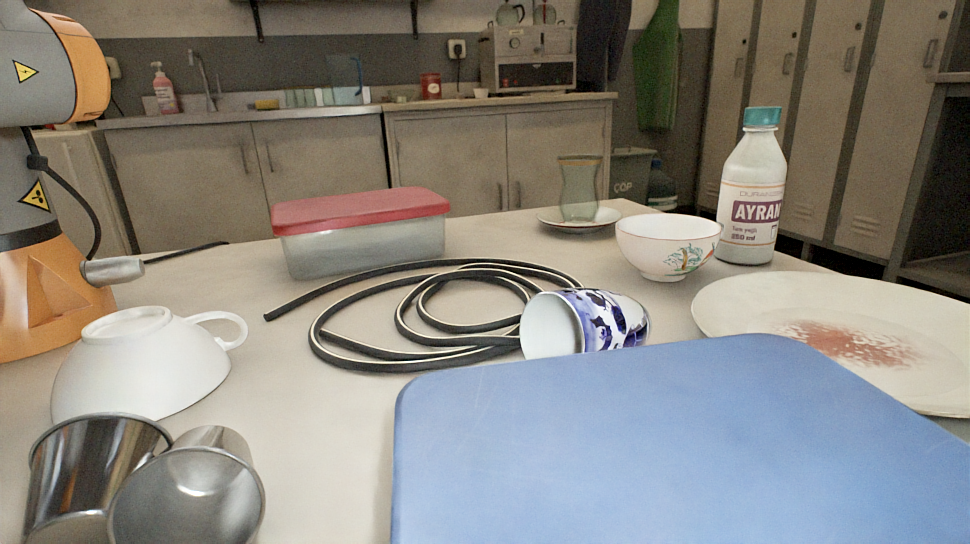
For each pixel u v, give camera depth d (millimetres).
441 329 387
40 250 392
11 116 269
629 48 2782
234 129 1878
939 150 1940
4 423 302
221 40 2216
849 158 2209
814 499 140
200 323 426
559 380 203
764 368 204
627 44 2771
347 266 551
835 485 145
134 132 1789
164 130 1814
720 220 502
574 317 346
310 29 2302
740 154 473
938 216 2065
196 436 213
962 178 2032
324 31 2321
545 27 2304
